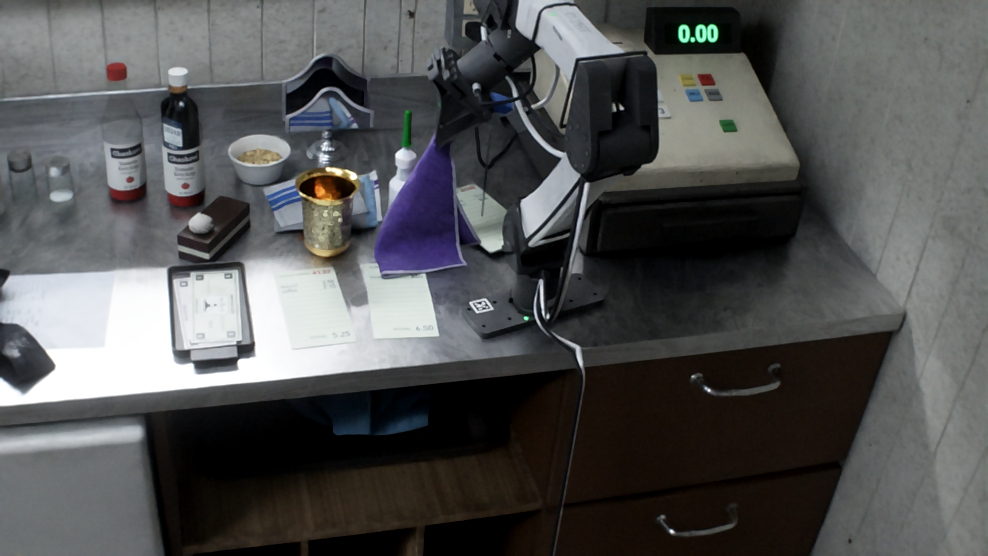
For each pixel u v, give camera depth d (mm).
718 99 1769
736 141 1721
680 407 1644
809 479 1831
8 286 1512
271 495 1676
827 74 1803
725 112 1757
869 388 1738
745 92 1794
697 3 1993
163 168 1799
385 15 1857
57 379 1368
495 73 1472
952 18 1480
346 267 1617
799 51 1881
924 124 1566
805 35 1857
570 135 1284
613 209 1640
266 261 1612
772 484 1811
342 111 1820
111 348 1426
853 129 1745
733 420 1693
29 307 1478
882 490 1737
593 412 1602
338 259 1631
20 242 1599
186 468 1704
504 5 1398
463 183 1834
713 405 1661
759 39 2011
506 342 1507
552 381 1623
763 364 1639
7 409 1327
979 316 1481
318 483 1705
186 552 1586
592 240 1674
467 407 1850
